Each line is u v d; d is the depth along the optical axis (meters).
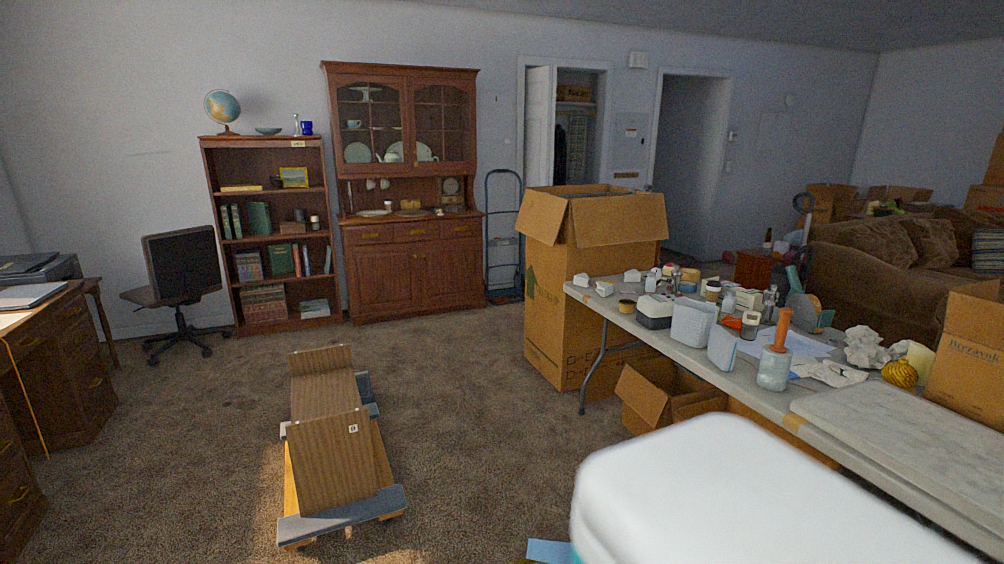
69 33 2.874
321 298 3.931
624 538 0.390
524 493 2.021
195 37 3.116
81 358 2.342
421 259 3.726
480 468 2.166
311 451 1.648
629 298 2.226
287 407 2.632
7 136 2.904
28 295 2.129
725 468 0.453
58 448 2.267
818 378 1.507
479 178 4.186
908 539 0.375
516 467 2.174
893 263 3.383
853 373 1.484
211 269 3.130
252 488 2.048
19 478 1.777
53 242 3.147
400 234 3.597
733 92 5.013
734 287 2.199
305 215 3.587
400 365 3.103
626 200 2.532
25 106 2.895
